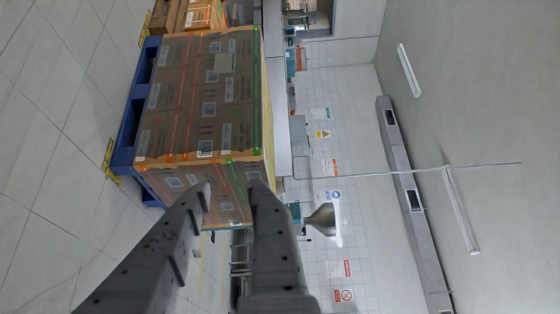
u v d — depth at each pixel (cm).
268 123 253.6
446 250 473.3
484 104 353.5
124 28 218.4
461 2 381.6
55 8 151.8
